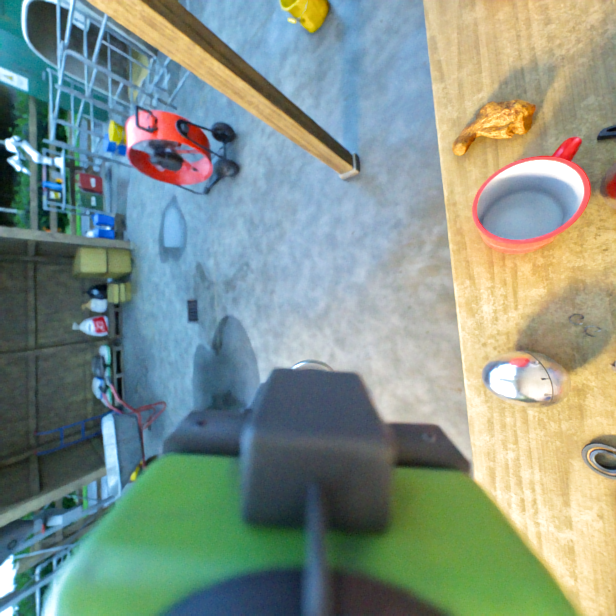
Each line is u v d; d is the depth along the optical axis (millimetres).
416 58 1185
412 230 1202
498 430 306
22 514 3040
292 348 1748
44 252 4451
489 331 311
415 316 1196
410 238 1209
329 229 1529
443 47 343
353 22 1408
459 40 330
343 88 1455
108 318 4962
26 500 3121
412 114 1199
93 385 4682
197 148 1929
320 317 1581
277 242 1844
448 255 1101
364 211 1371
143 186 3896
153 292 3627
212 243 2481
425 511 53
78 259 3906
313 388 66
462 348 331
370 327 1352
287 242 1774
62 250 4407
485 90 312
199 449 71
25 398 4386
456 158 333
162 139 1895
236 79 768
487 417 313
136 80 3880
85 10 2927
